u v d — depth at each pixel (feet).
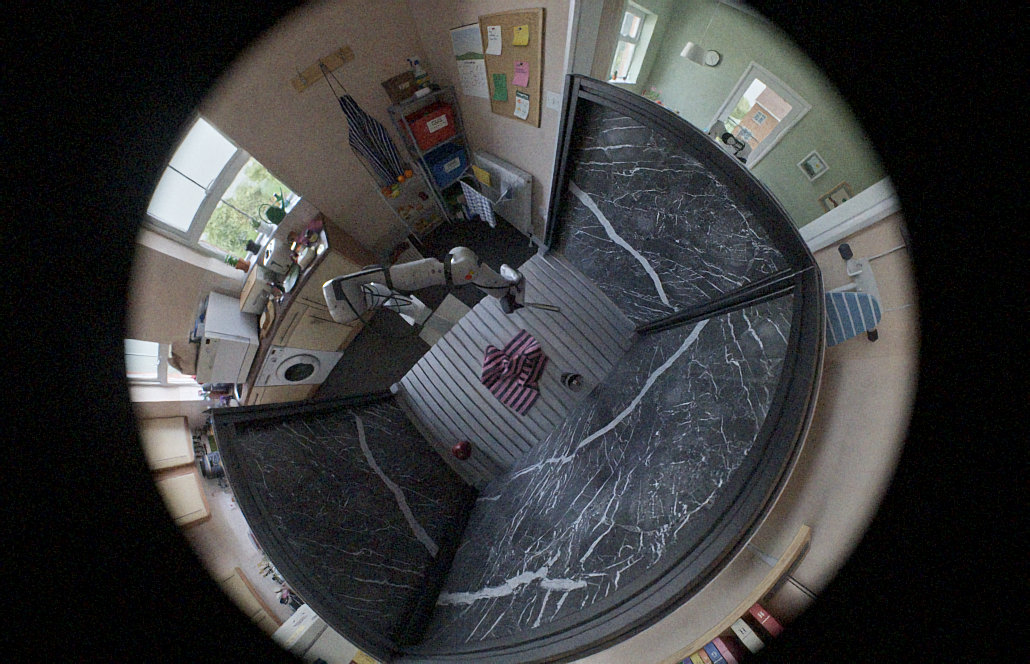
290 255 2.313
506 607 0.374
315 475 0.731
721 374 0.761
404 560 0.709
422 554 0.856
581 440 1.556
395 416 2.146
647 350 1.913
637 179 1.010
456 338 2.540
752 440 0.371
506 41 0.875
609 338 2.489
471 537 1.143
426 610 0.389
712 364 0.882
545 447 1.988
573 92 0.645
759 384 0.485
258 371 2.201
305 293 2.700
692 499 0.417
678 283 1.409
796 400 0.236
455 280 1.383
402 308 2.705
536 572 0.542
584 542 0.590
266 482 0.369
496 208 5.081
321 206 2.747
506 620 0.298
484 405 2.373
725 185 0.559
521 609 0.344
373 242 4.933
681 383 1.047
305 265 2.432
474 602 0.445
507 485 1.746
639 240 1.454
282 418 0.744
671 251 1.250
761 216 0.445
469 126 3.028
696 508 0.373
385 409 2.075
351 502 0.818
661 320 1.901
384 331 5.244
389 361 5.072
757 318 0.692
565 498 1.007
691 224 0.936
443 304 5.293
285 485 0.475
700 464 0.514
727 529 0.190
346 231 3.865
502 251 5.593
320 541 0.399
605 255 1.996
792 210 3.154
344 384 4.954
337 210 3.196
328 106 1.157
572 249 2.415
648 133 0.672
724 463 0.418
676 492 0.503
